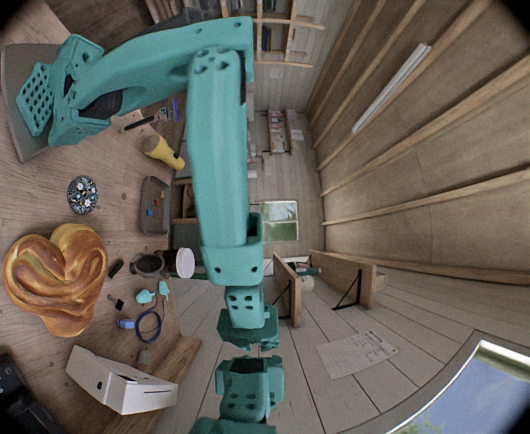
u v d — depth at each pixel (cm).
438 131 44.1
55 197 7.1
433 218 60.4
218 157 5.9
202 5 40.0
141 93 6.6
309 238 239.7
